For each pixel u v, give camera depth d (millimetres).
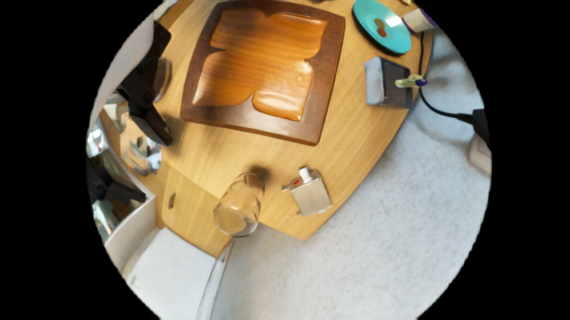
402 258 92
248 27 116
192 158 184
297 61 134
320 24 117
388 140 185
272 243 393
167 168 1013
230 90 142
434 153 115
